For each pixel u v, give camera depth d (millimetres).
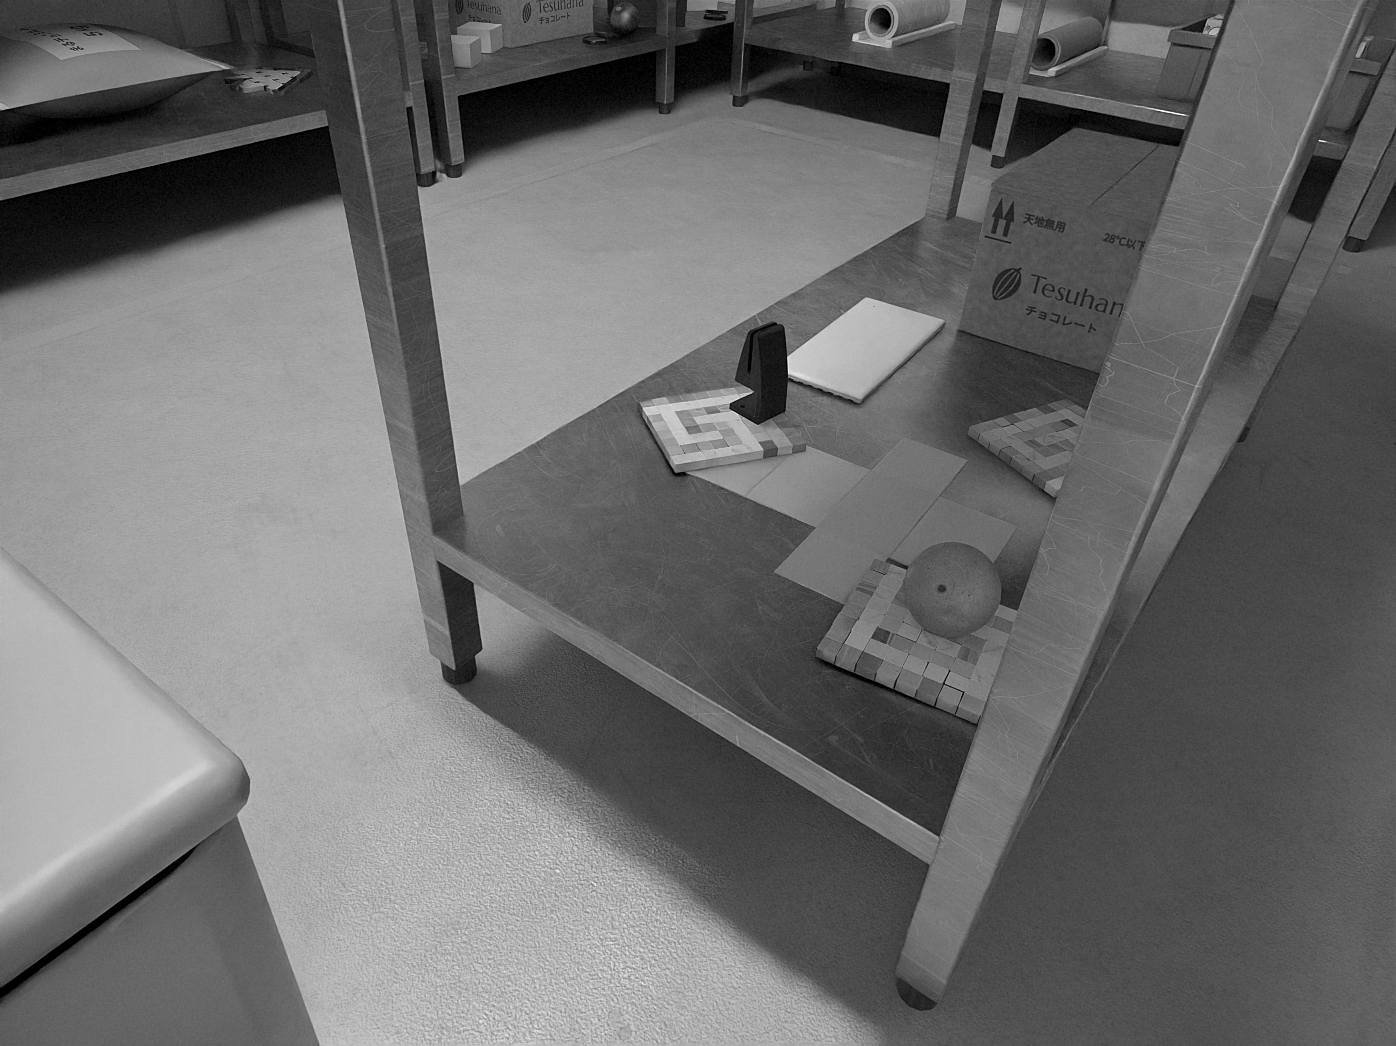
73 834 282
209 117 1728
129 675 334
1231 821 837
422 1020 674
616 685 935
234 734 868
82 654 339
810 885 771
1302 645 1021
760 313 1164
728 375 1036
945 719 657
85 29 1684
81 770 300
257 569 1050
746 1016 686
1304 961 736
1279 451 1336
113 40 1669
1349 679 983
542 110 2593
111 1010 306
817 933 738
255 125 1706
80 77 1586
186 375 1380
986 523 837
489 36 2206
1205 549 1149
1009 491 881
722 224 1957
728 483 870
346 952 711
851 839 807
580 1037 670
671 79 2562
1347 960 739
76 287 1597
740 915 748
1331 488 1266
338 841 785
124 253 1717
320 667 938
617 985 700
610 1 2584
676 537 806
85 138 1601
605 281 1705
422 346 704
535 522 814
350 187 629
